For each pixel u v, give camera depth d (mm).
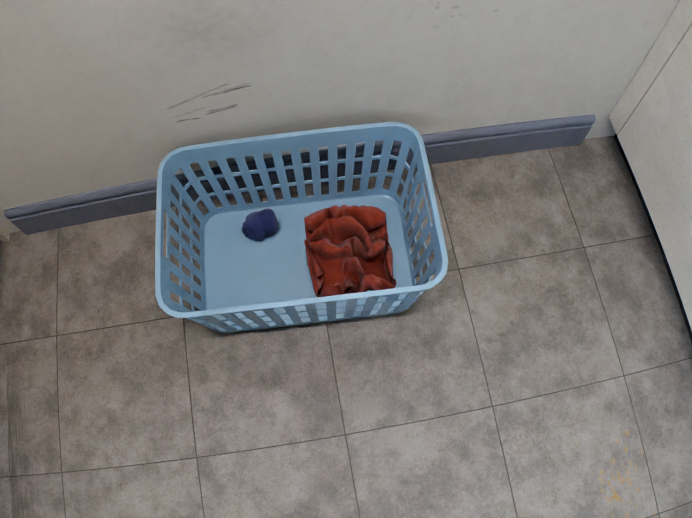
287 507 1118
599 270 1305
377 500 1122
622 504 1102
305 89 1082
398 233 1342
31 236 1357
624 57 1125
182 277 1154
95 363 1233
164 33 871
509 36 1023
